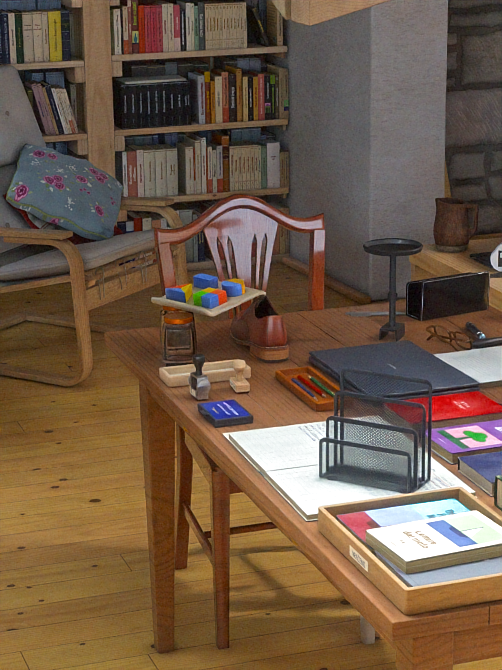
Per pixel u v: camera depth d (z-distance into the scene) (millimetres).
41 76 7272
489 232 8080
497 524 2594
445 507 2722
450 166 7932
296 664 3914
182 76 7485
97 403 5770
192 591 4305
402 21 6722
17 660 3952
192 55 7300
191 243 7530
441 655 2504
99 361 6241
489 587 2443
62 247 5803
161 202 6307
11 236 5902
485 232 8071
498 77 7872
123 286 6074
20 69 7077
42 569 4449
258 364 3589
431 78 6825
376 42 6709
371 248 3742
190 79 7454
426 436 3077
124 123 7286
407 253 3661
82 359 5877
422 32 6761
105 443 5382
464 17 7737
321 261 4318
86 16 7105
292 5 2964
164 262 4188
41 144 6453
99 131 7249
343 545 2614
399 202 6919
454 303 3925
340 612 4175
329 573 2613
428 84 6827
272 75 7450
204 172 7459
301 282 7326
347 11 2953
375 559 2503
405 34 6740
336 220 7194
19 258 6288
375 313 3943
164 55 7260
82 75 7166
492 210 8039
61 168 6236
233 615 4167
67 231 5828
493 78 7867
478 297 3954
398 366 3479
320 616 4155
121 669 3902
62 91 7172
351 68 6892
